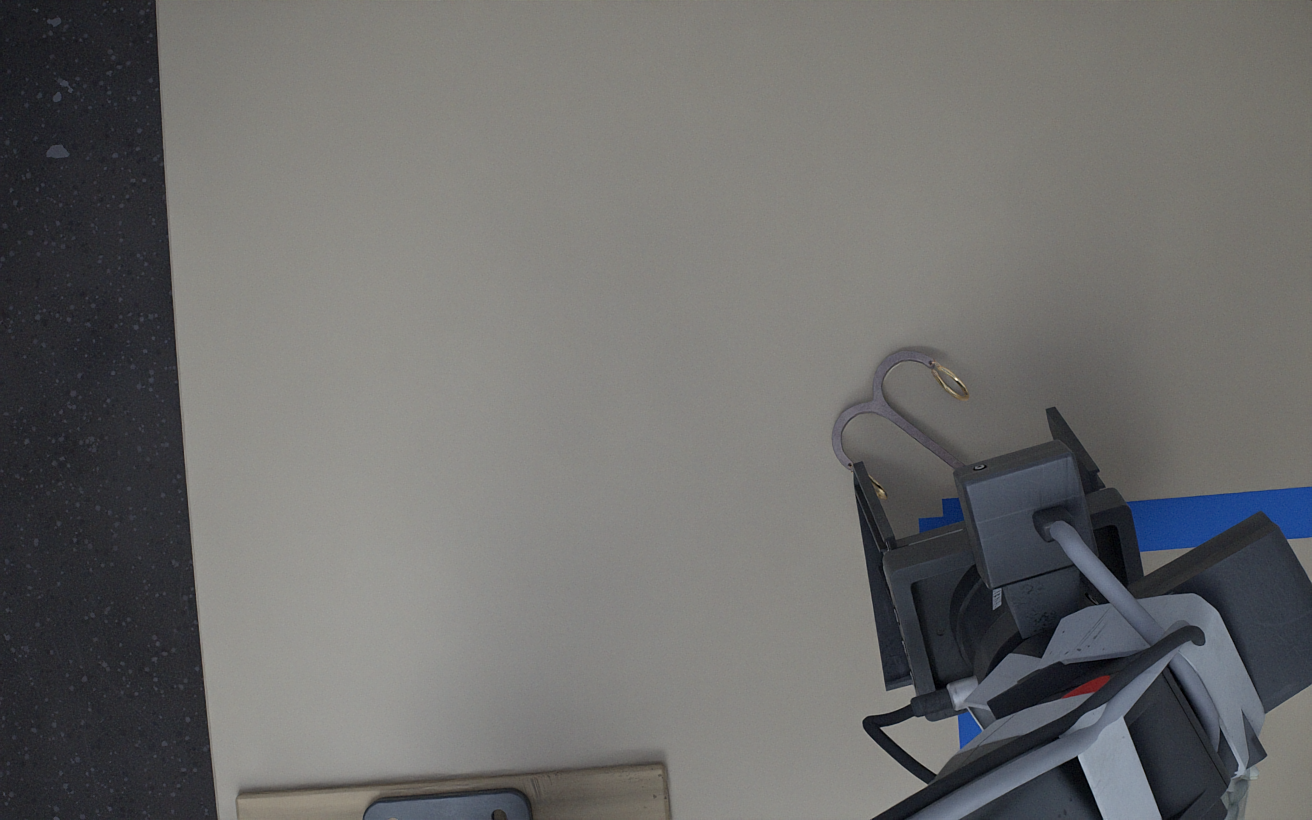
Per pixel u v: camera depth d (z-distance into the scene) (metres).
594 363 0.921
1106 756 0.606
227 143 0.921
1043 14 0.921
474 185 0.921
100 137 1.675
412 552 0.921
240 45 0.921
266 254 0.921
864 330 0.921
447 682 0.921
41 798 1.675
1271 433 0.921
